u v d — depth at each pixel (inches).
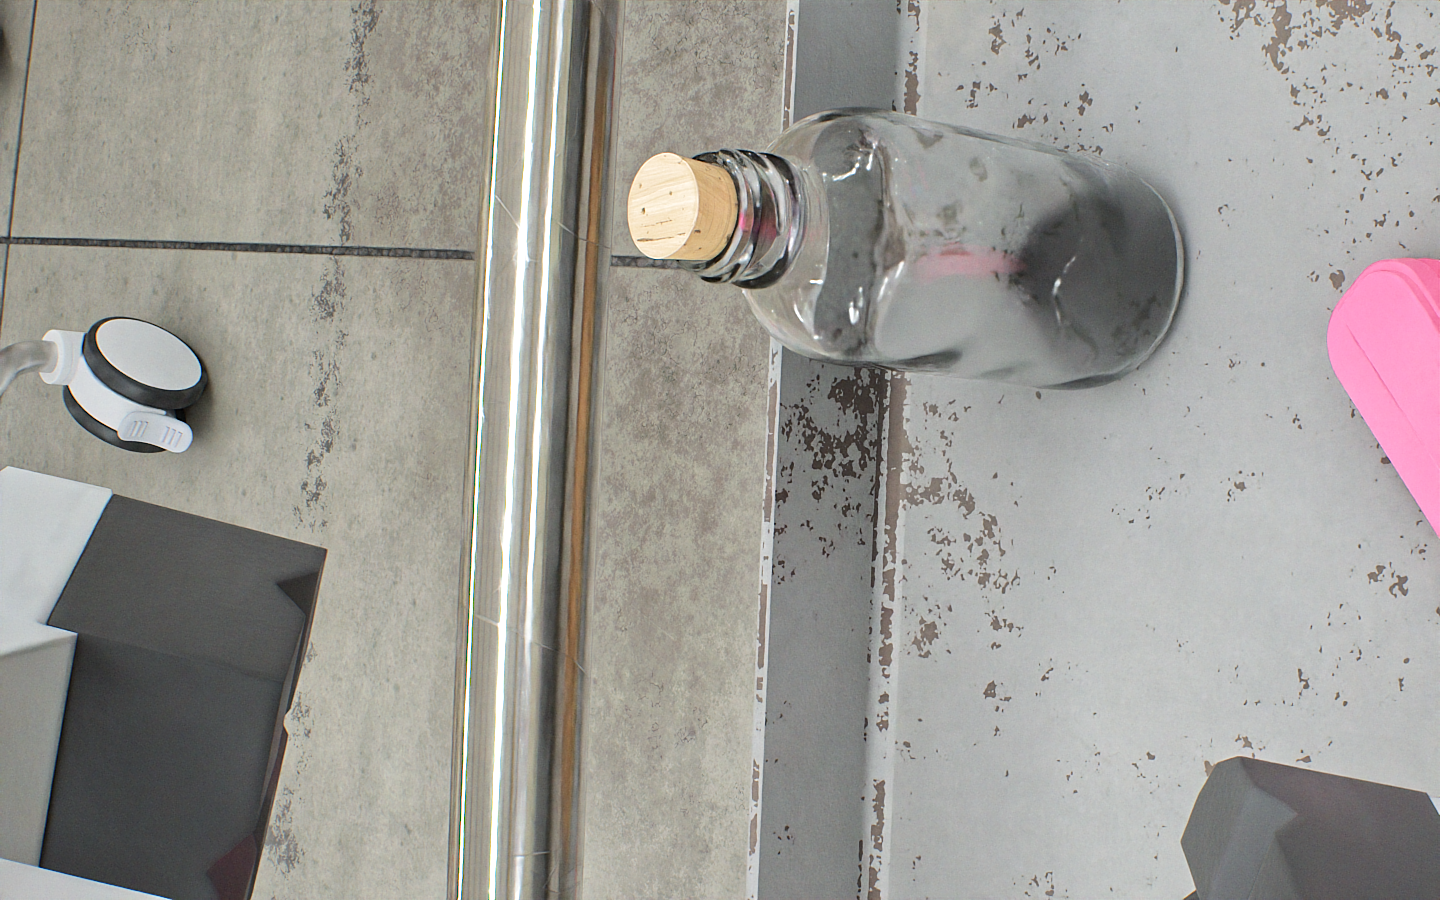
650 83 69.59
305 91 80.47
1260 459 16.93
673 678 67.85
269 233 81.36
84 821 3.96
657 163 15.00
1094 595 17.79
